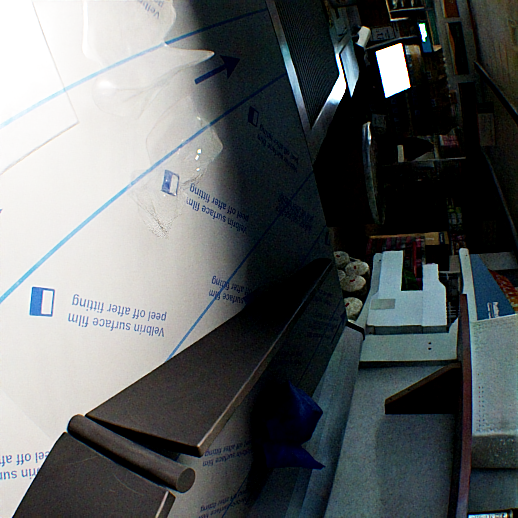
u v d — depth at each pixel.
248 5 0.742
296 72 0.955
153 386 0.539
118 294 0.533
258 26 0.777
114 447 0.411
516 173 7.668
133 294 0.556
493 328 0.969
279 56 0.854
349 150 2.068
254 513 0.840
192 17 0.611
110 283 0.521
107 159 0.504
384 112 5.541
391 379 1.203
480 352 0.936
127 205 0.539
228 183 0.728
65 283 0.461
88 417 0.473
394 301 1.413
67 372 0.462
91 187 0.486
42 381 0.430
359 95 2.074
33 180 0.415
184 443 0.421
